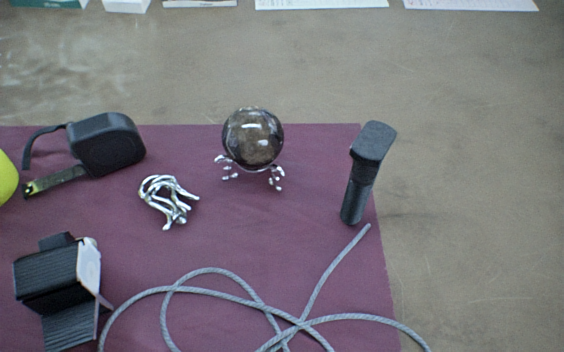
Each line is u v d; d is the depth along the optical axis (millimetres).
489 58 535
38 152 429
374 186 410
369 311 333
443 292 345
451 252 368
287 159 427
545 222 388
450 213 392
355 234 376
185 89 492
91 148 374
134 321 326
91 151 376
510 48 549
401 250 368
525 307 339
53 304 287
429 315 334
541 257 366
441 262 362
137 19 578
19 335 319
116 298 337
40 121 457
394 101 484
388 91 495
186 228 377
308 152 433
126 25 569
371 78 508
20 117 461
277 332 315
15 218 381
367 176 308
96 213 385
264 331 323
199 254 362
